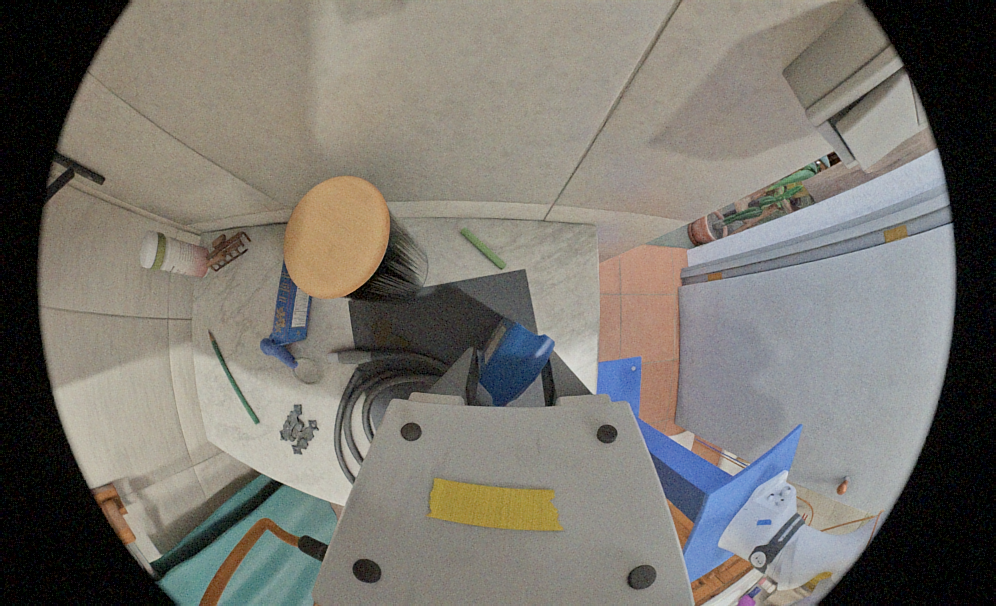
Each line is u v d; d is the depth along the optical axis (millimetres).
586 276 235
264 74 56
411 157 140
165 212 133
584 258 237
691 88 68
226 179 122
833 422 210
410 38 61
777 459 213
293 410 202
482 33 61
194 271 186
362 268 114
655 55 59
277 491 260
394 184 173
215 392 192
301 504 300
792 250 482
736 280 738
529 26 58
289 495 281
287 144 107
